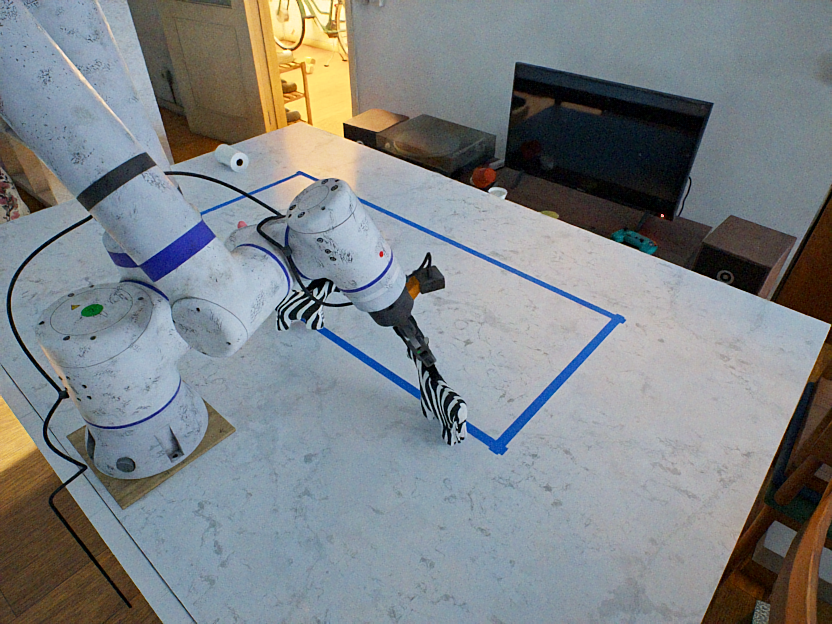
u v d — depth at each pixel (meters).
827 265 1.988
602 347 1.174
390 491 0.899
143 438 0.877
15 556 1.577
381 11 2.657
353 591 0.774
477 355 1.152
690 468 0.938
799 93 1.761
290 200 1.681
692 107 1.754
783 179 1.909
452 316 1.251
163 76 4.232
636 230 2.012
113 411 0.826
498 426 1.006
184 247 0.661
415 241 1.501
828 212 1.905
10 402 1.046
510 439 0.983
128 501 0.872
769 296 2.136
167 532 0.841
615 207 2.159
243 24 3.278
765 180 1.947
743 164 1.968
